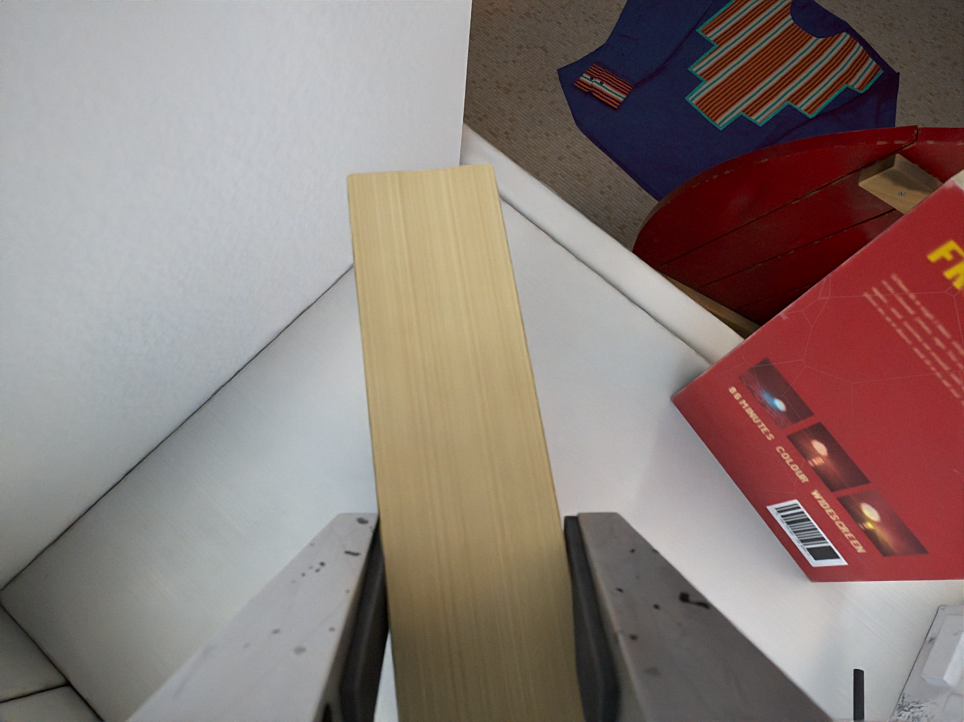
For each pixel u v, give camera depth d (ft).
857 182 2.377
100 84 0.524
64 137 0.530
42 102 0.495
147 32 0.526
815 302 0.691
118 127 0.565
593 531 0.308
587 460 1.042
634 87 4.979
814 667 0.960
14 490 0.797
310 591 0.260
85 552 0.947
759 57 5.156
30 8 0.444
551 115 4.852
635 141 4.807
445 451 0.318
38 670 0.858
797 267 2.993
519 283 1.140
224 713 0.197
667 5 5.249
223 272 0.838
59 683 0.881
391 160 0.991
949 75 5.255
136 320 0.763
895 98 5.116
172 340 0.850
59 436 0.796
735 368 0.879
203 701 0.202
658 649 0.225
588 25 5.175
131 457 0.972
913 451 0.681
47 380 0.711
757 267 3.104
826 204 2.541
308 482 1.002
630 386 1.089
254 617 0.244
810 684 0.952
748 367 0.852
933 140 2.105
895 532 0.771
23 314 0.621
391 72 0.835
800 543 0.968
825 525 0.888
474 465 0.316
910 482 0.708
